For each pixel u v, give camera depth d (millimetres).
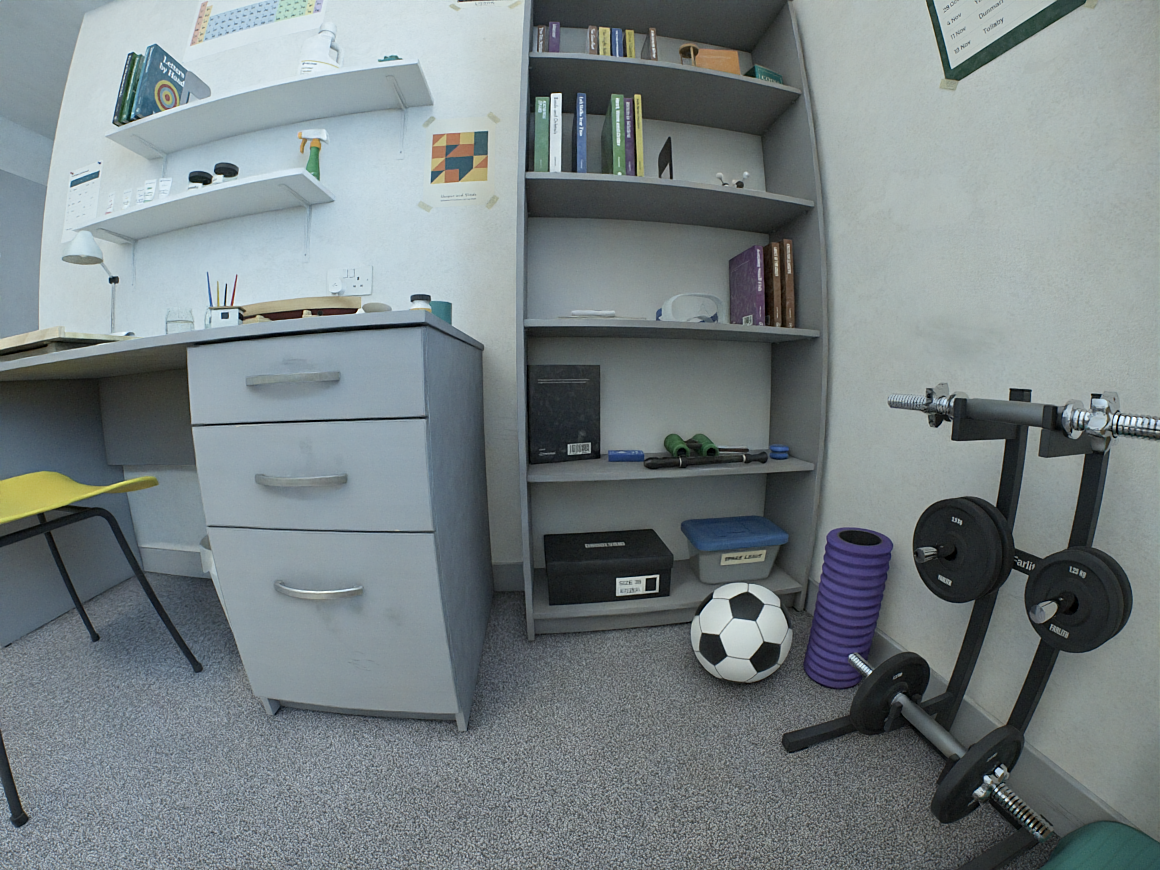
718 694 768
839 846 399
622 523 1227
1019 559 425
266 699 617
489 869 407
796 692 744
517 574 1234
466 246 1104
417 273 1100
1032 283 440
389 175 1047
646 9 916
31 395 682
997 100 416
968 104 470
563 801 530
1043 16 291
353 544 582
